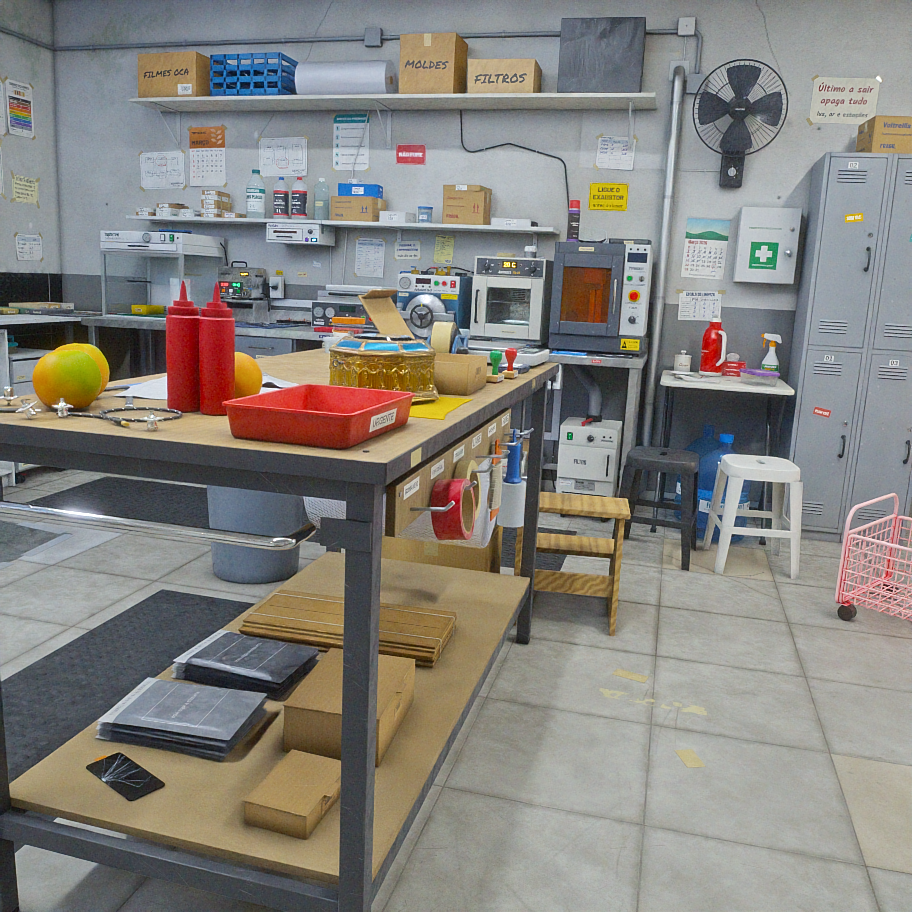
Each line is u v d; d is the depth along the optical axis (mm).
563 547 3013
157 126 4929
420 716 1779
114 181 5064
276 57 4389
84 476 4579
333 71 4369
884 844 1776
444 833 1756
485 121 4454
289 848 1344
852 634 2909
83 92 5010
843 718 2316
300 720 1597
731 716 2303
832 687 2501
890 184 3674
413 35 4225
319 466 1090
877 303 3774
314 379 1883
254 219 4615
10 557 3262
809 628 2946
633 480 3837
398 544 2906
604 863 1685
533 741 2132
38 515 1155
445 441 1340
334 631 2068
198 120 4858
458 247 4612
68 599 2885
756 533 3452
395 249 4701
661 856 1713
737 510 3751
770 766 2062
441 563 2886
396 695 1677
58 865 1596
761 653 2721
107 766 1534
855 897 1612
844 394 3878
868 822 1851
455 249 4618
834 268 3793
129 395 1485
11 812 1420
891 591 3274
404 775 1562
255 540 1075
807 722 2287
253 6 4655
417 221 4643
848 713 2346
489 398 1709
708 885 1632
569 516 4254
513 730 2180
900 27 3896
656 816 1845
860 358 3833
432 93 4249
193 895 1540
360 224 4470
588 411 4295
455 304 4195
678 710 2324
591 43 4035
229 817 1414
